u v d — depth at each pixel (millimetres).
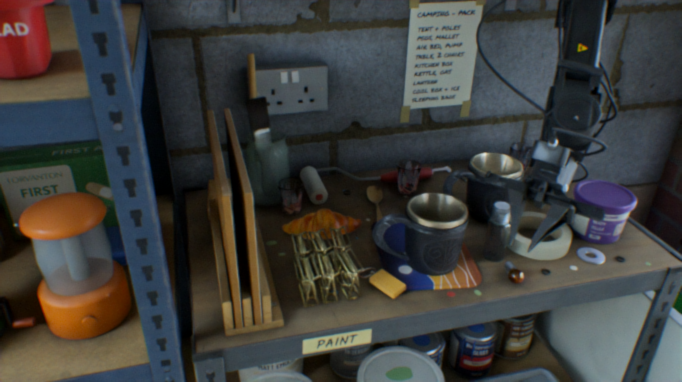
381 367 1065
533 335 1366
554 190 801
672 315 962
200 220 1005
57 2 884
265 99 996
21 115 524
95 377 701
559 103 768
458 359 1235
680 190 1394
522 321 1245
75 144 949
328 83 1073
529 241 920
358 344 800
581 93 767
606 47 1204
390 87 1113
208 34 969
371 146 1169
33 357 719
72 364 710
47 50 596
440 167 1203
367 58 1069
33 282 849
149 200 598
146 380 726
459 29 1088
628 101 1294
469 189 1008
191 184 1101
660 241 1129
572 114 758
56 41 698
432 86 1134
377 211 1024
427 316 809
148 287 653
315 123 1108
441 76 1128
